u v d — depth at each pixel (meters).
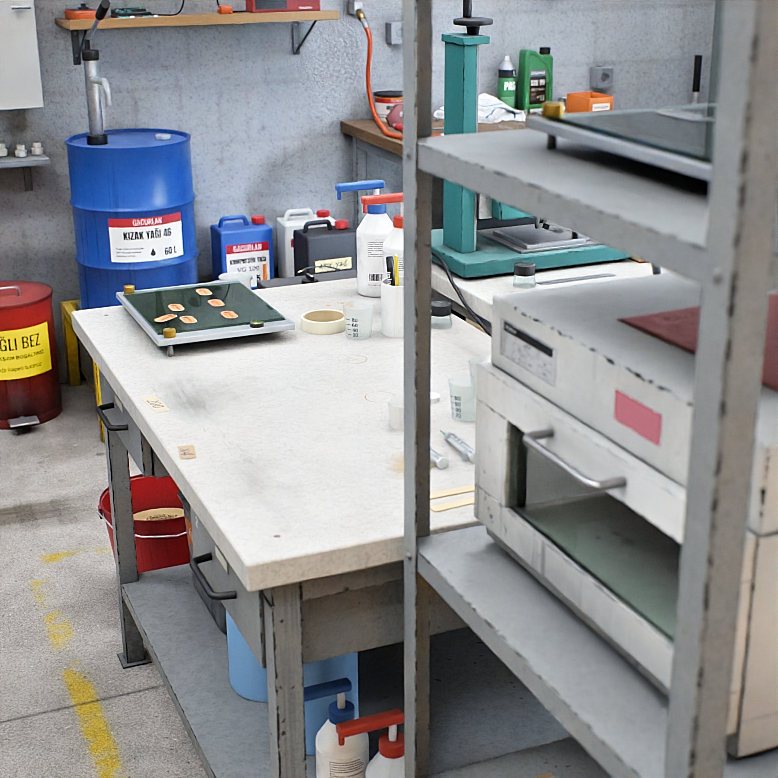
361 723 1.924
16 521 3.569
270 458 1.935
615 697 1.307
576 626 1.437
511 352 1.492
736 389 0.989
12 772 2.530
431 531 1.714
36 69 4.090
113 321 2.588
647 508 1.238
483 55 4.858
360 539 1.684
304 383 2.241
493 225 2.913
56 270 4.485
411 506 1.599
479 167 1.310
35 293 4.178
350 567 1.682
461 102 2.616
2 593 3.196
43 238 4.434
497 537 1.596
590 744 1.264
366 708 2.375
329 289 2.796
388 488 1.832
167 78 4.428
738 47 0.911
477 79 2.613
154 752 2.587
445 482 1.850
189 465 1.913
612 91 5.121
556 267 2.761
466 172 1.338
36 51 4.074
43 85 4.278
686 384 1.228
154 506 3.247
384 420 2.076
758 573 1.129
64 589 3.212
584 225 1.140
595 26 5.002
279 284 3.135
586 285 1.554
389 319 2.472
